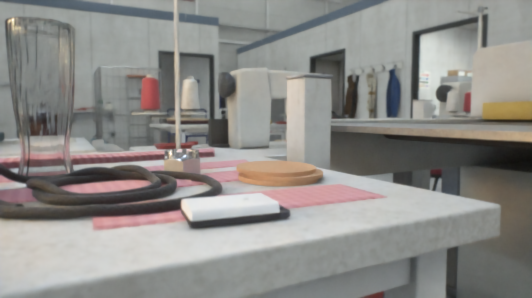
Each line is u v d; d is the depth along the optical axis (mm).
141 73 7090
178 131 1067
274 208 285
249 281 225
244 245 232
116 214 291
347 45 6935
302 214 305
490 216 332
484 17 4667
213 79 7732
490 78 1189
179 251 222
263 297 275
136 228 267
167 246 230
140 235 252
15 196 367
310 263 245
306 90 666
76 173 439
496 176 1142
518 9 4329
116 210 290
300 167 469
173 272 204
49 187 344
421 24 5499
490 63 1188
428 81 7763
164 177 433
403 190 402
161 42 7225
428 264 343
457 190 1789
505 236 1124
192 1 10592
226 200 292
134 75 6920
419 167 1092
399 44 5868
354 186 425
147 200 356
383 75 6180
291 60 8643
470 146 1193
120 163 635
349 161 972
